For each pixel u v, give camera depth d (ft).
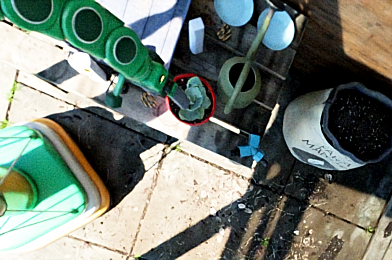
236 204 5.722
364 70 4.459
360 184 6.215
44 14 1.520
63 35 1.663
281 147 5.669
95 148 4.961
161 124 3.485
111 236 5.339
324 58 4.588
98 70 2.947
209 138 3.641
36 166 4.123
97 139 4.938
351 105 4.099
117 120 4.942
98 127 4.901
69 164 4.415
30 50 3.052
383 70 4.241
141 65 2.151
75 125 4.820
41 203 4.239
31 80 4.555
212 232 5.738
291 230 6.101
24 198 3.897
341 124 4.123
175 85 2.416
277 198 5.881
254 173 5.663
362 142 4.253
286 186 5.871
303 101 4.724
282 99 5.472
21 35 3.008
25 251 4.817
